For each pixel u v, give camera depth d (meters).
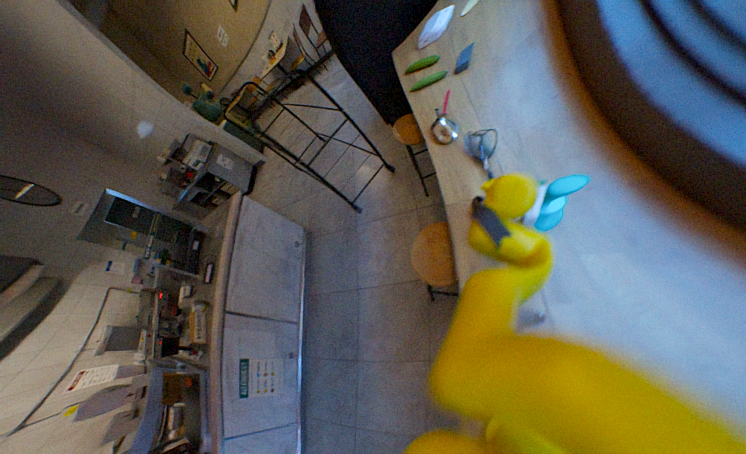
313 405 1.819
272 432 1.507
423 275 1.000
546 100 0.606
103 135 2.604
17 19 1.913
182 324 1.757
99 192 2.670
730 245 0.417
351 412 1.596
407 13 1.130
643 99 0.484
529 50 0.682
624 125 0.502
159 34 3.404
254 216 1.790
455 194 0.737
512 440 0.414
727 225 0.423
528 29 0.708
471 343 0.178
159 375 1.088
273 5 2.993
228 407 1.289
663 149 0.460
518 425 0.127
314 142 2.793
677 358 0.403
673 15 0.507
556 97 0.595
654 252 0.436
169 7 3.179
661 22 0.513
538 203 0.356
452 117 0.793
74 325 2.335
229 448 1.191
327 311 1.994
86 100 2.267
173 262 1.725
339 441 1.565
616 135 0.512
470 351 0.172
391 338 1.590
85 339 2.362
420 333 1.470
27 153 2.413
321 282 2.116
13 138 2.401
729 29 0.469
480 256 0.641
